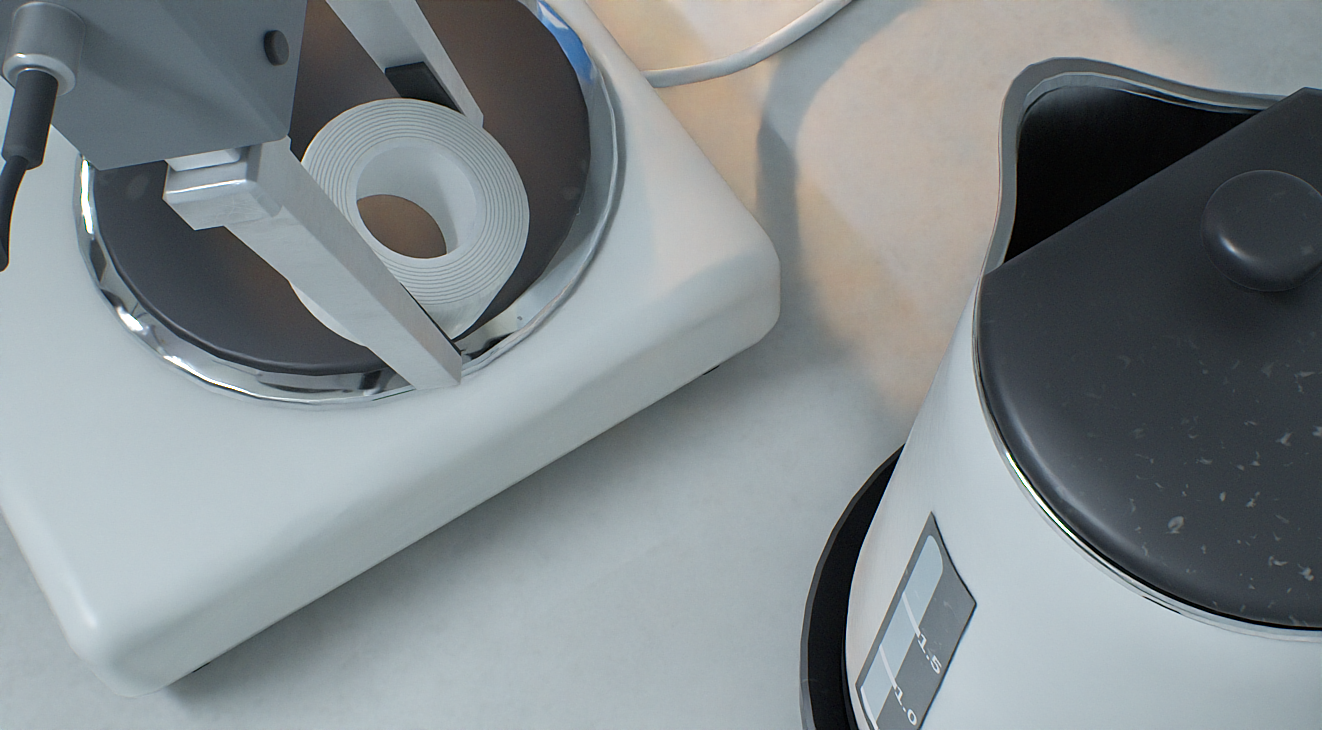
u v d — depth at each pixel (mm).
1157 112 428
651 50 695
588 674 592
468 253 440
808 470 618
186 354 572
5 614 611
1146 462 373
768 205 663
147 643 549
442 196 459
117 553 550
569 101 599
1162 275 389
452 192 455
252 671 598
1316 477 369
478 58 608
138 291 577
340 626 603
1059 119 433
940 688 467
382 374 565
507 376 569
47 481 561
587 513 616
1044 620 405
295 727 589
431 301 433
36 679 601
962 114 676
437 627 601
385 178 458
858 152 671
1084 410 379
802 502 614
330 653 599
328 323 446
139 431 567
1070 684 415
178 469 561
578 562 608
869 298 645
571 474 622
